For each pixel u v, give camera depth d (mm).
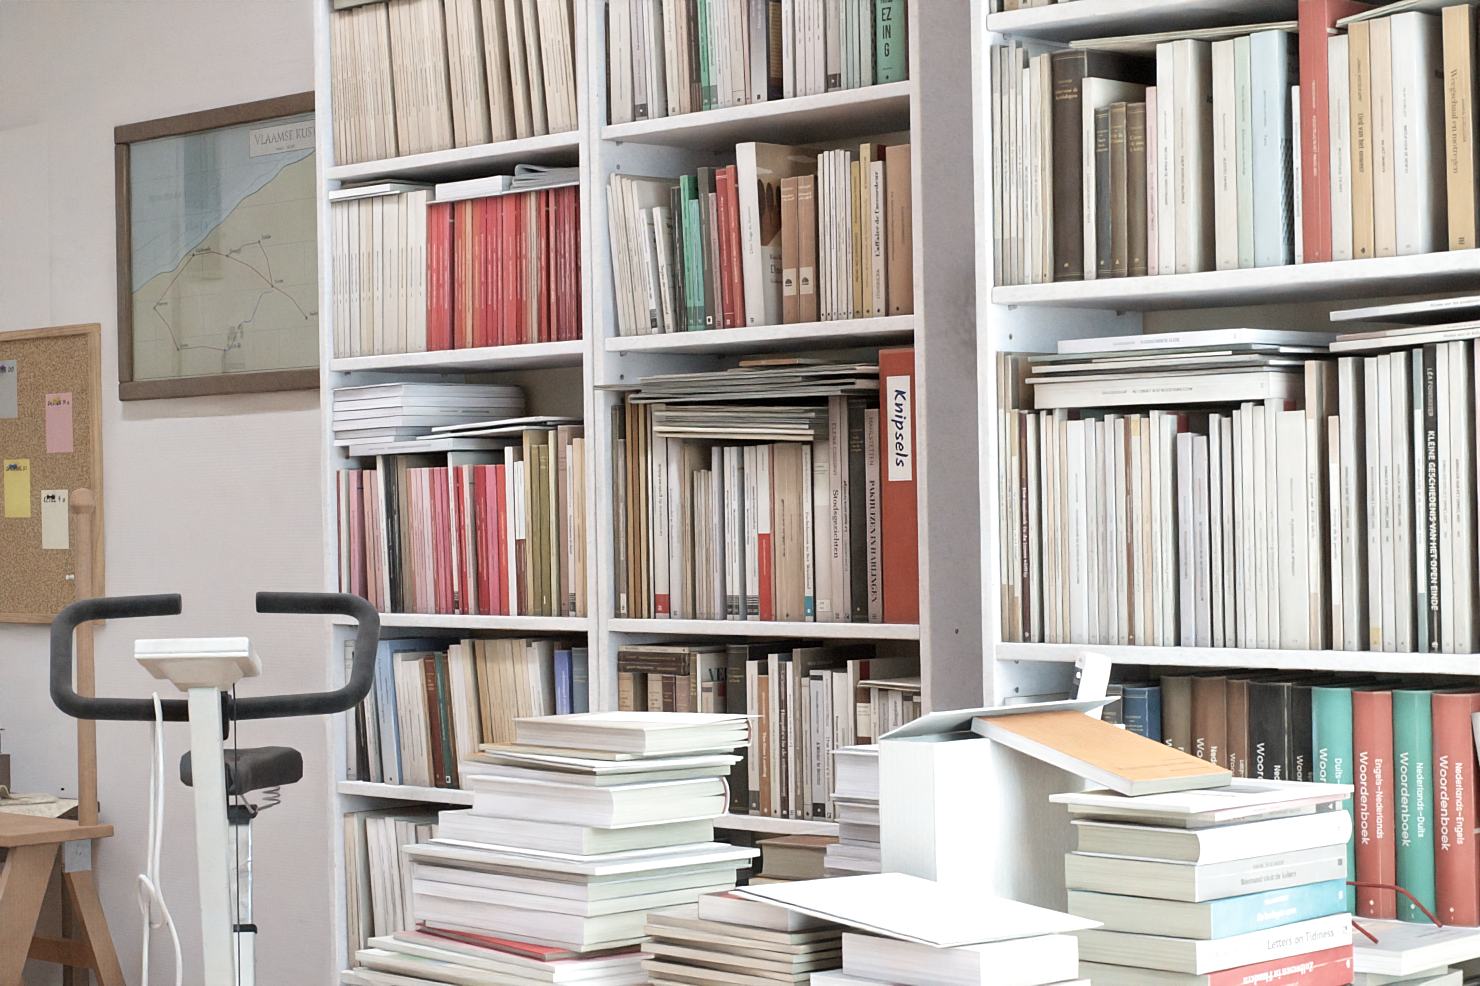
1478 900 2815
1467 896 2812
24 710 5694
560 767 2633
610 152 4106
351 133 4501
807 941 2343
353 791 4493
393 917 4453
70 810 5430
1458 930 2691
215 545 5249
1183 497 3035
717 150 4238
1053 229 3165
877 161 3761
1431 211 2856
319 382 4996
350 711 4524
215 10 5233
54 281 5606
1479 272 2842
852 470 3776
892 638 3718
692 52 3973
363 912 4505
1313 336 3053
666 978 2440
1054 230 3161
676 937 2427
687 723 2626
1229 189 2993
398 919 4438
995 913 2319
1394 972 2577
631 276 4064
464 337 4313
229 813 4185
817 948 2340
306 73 5050
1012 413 3193
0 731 5755
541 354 4182
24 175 5676
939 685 3683
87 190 5524
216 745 4075
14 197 5701
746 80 3902
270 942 5145
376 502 4464
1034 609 3176
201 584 5280
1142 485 3073
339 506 4527
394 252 4428
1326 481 2936
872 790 2847
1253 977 2387
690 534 3986
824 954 2346
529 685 4233
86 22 5521
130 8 5419
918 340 3680
